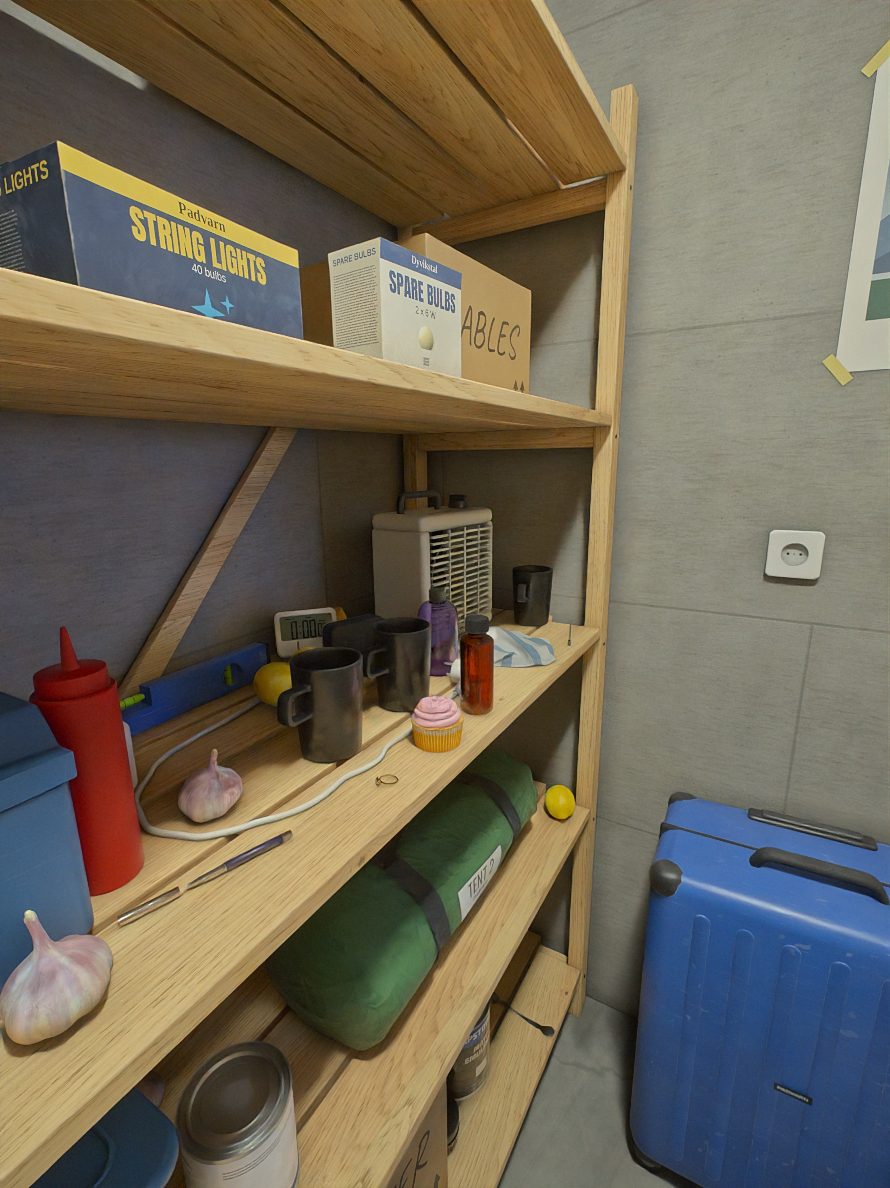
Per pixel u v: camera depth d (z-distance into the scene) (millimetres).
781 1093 863
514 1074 1078
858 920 789
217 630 899
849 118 820
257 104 740
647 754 1177
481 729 695
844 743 989
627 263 976
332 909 708
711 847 941
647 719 1161
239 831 504
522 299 897
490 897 959
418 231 1131
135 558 771
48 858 366
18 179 336
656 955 922
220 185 818
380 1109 647
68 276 334
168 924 406
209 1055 708
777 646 1011
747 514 991
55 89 632
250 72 680
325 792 556
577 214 999
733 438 978
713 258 939
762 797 1078
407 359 559
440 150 861
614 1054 1249
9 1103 293
